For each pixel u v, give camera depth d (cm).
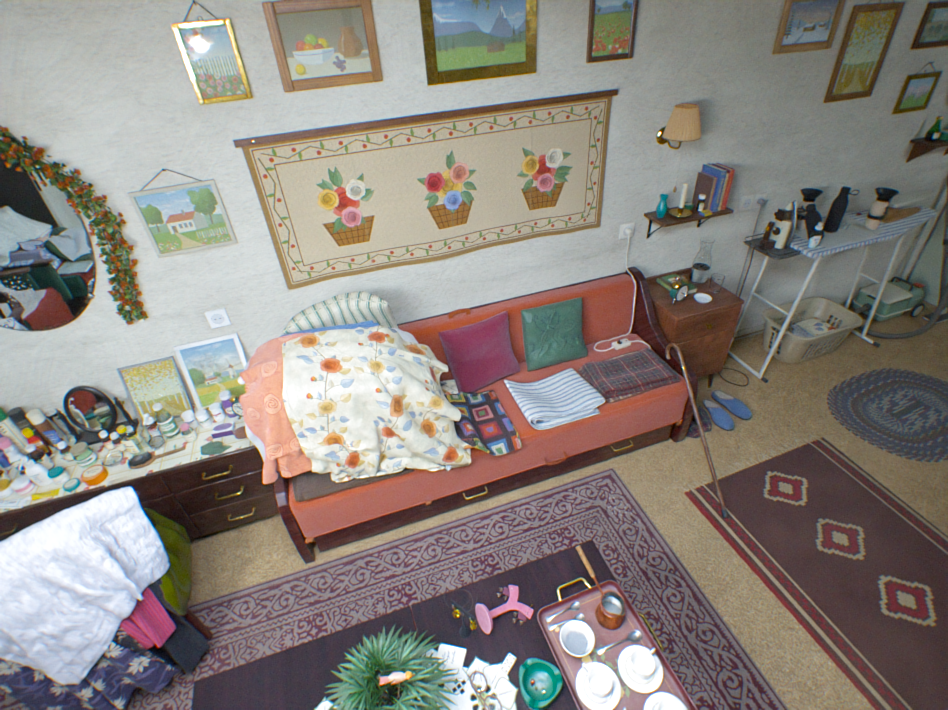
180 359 214.0
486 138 205.8
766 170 265.2
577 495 240.9
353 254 215.1
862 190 298.6
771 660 177.8
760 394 290.6
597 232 252.0
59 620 138.8
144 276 193.0
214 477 203.3
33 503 186.9
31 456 199.0
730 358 319.3
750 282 312.4
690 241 276.2
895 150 288.6
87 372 206.8
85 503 143.0
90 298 189.4
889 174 298.5
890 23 237.4
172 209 182.2
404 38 176.5
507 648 132.6
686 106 218.7
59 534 134.6
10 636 133.4
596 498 238.8
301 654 134.4
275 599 207.5
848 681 170.6
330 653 134.2
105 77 155.3
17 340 190.5
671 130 216.9
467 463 202.6
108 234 175.1
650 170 241.4
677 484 243.0
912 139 287.0
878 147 282.7
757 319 336.3
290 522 198.9
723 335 269.3
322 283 219.1
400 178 203.5
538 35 190.4
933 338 322.9
